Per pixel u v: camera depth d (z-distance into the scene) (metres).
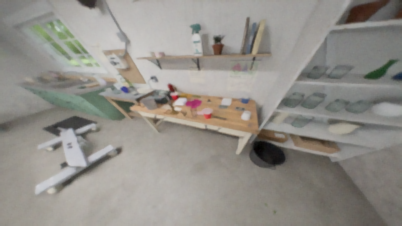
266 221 0.751
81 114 2.239
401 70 0.642
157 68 1.272
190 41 0.910
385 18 0.525
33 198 0.938
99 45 1.290
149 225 0.760
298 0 0.568
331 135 0.921
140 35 1.017
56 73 2.352
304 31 0.610
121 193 0.942
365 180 0.867
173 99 1.282
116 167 1.159
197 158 1.211
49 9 1.124
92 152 1.352
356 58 0.665
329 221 0.738
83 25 1.141
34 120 2.111
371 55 0.635
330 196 0.857
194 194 0.911
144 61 1.254
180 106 1.113
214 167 1.110
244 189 0.926
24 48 1.959
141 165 1.166
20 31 1.617
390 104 0.663
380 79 0.588
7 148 1.480
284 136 1.160
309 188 0.911
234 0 0.643
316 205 0.813
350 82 0.567
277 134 1.190
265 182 0.966
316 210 0.789
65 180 1.062
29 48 1.899
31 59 2.211
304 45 0.575
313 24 0.535
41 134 1.716
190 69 1.125
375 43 0.595
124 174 1.088
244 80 1.018
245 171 1.060
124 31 1.039
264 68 0.884
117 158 1.258
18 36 1.716
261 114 1.114
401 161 0.714
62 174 1.003
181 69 1.169
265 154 1.199
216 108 1.041
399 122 0.641
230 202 0.853
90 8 0.896
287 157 1.172
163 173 1.079
